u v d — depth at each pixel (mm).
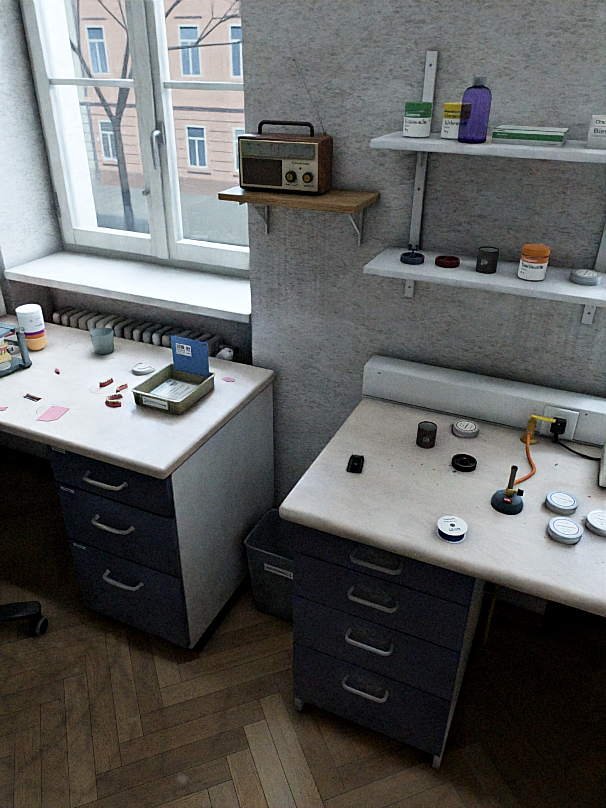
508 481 1547
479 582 1596
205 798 1679
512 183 1585
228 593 2172
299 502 1470
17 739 1820
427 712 1628
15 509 2730
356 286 1890
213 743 1813
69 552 2498
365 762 1767
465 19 1470
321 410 2151
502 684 1988
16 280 2469
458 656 1492
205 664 2046
